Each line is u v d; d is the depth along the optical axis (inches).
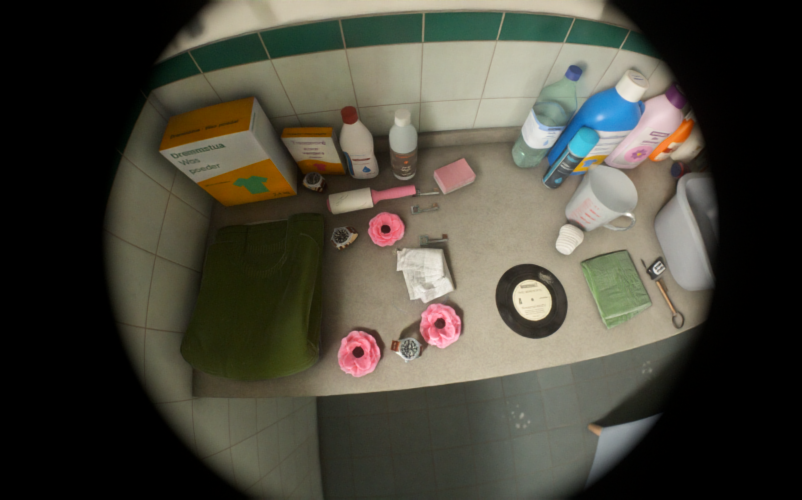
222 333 20.03
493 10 17.37
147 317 17.56
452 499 44.41
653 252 25.50
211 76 19.10
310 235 24.74
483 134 28.89
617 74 22.64
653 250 25.59
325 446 48.06
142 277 17.64
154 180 19.57
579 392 51.30
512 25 18.37
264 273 23.85
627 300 23.28
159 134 20.05
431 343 22.03
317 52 19.03
